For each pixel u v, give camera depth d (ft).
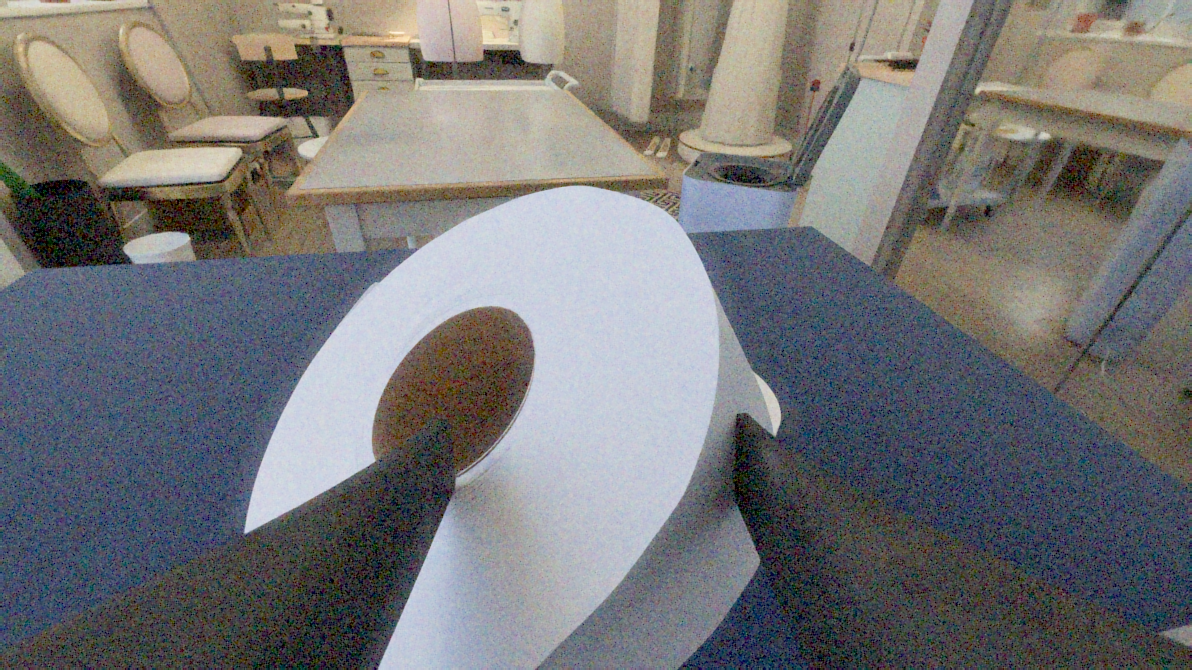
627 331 0.379
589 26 13.964
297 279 2.376
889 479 1.509
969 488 1.492
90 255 5.781
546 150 4.209
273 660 0.165
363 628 0.220
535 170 3.734
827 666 0.216
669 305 0.374
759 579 1.233
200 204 7.813
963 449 1.623
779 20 11.428
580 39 14.090
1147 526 1.404
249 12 12.008
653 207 0.447
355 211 3.464
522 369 0.576
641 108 13.394
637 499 0.300
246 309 2.146
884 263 6.314
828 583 0.215
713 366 0.327
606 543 0.294
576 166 3.858
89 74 6.946
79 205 5.572
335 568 0.205
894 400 1.811
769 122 12.567
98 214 5.785
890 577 0.192
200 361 1.846
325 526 0.222
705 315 0.353
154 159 6.756
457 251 0.563
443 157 3.925
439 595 0.326
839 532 0.221
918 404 1.798
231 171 6.873
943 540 0.212
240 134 8.024
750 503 0.320
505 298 0.473
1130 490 1.508
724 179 3.812
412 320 0.527
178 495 1.369
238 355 1.884
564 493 0.326
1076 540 1.358
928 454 1.599
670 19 14.375
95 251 5.804
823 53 12.549
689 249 0.397
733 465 0.350
